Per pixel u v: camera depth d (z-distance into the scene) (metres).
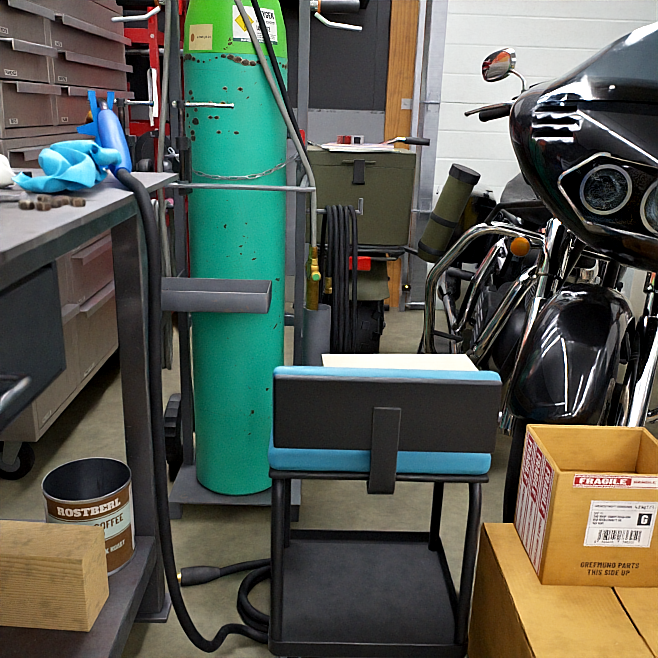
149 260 0.941
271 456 1.079
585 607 1.043
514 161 3.428
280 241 1.611
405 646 1.192
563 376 1.271
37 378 0.742
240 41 1.412
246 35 1.412
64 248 0.816
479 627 1.255
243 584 1.458
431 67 3.283
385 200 2.042
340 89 3.395
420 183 3.456
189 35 1.446
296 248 1.713
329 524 1.743
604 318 1.345
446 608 1.325
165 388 2.544
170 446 1.897
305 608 1.312
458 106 3.341
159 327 0.978
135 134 2.688
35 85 1.647
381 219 2.060
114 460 1.300
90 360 2.207
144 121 3.256
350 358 1.355
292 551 1.480
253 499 1.742
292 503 1.730
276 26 1.453
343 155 1.996
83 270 2.118
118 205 0.863
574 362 1.279
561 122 1.304
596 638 0.981
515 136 1.364
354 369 1.011
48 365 0.772
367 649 1.193
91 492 1.325
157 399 1.009
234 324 1.600
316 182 2.019
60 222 0.687
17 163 1.637
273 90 1.449
